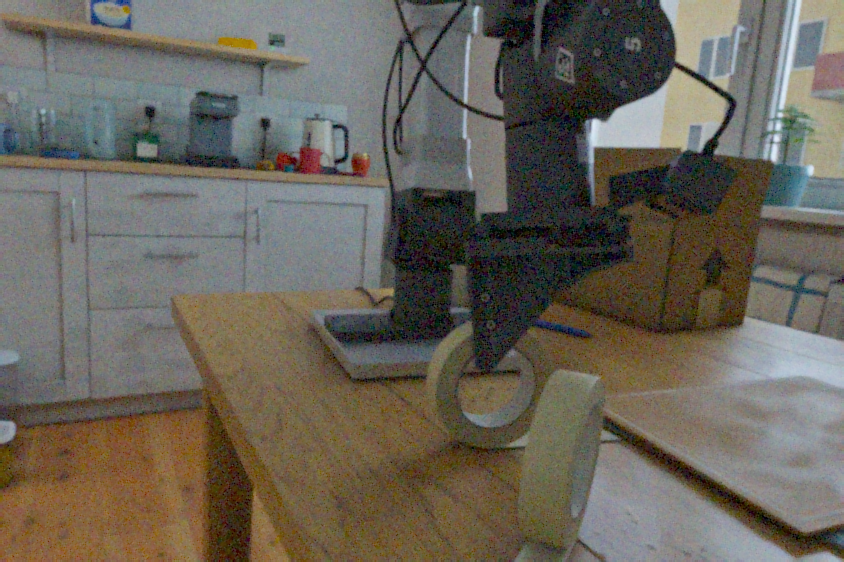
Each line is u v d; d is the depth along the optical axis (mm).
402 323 643
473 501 364
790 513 358
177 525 1576
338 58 2752
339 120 2798
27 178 1892
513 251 378
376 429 454
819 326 1450
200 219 2147
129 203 2035
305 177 2276
